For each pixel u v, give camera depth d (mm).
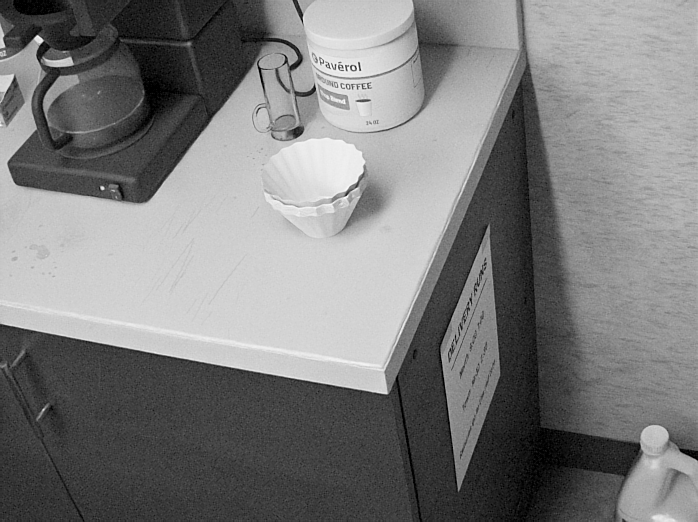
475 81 1479
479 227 1441
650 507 1787
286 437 1307
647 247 1697
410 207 1307
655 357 1842
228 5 1493
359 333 1170
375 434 1245
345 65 1359
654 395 1902
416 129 1418
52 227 1381
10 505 1701
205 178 1407
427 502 1375
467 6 1502
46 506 1655
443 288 1318
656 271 1722
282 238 1300
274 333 1188
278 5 1606
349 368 1147
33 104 1308
